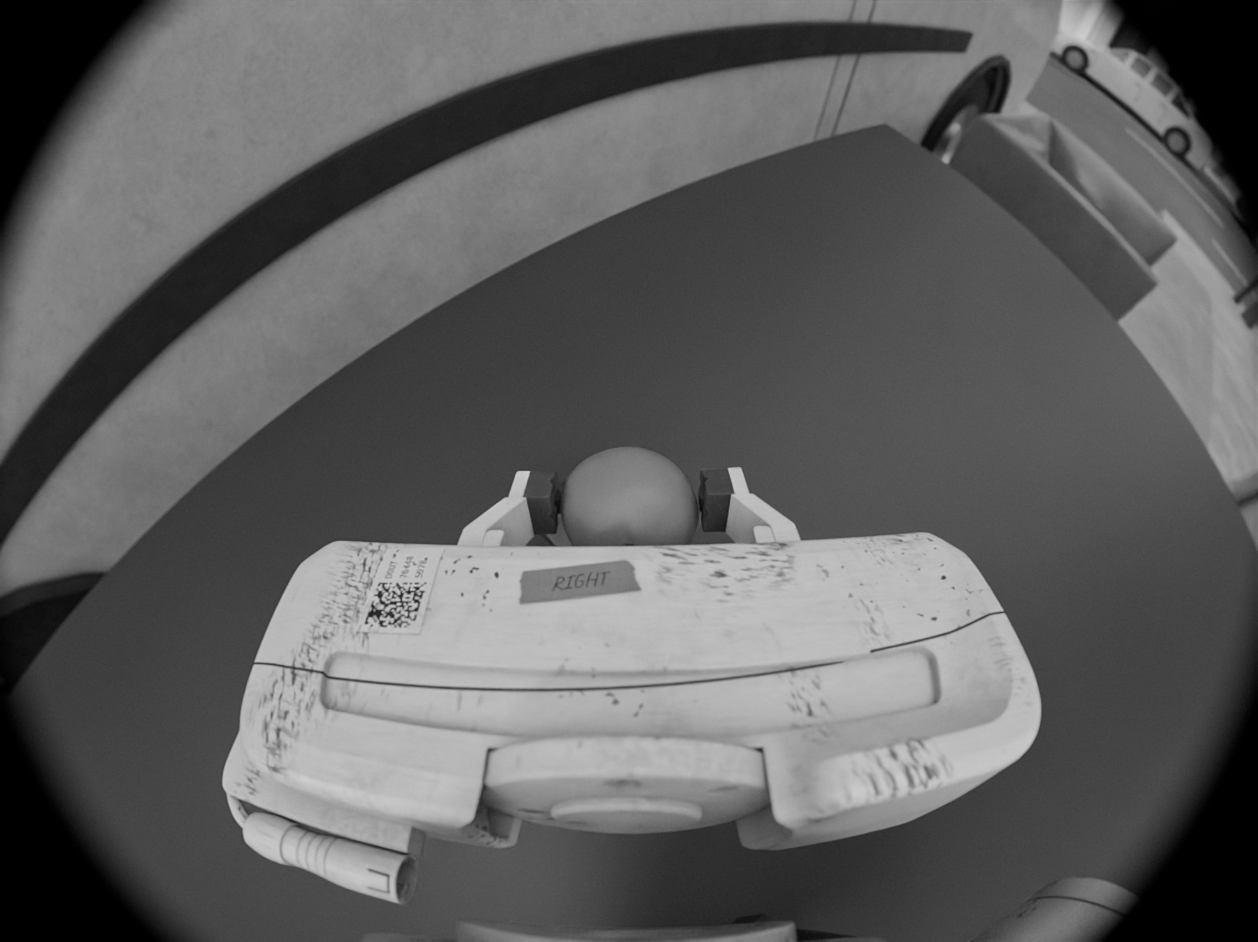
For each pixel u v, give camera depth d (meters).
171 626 0.259
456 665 0.092
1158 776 0.191
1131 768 0.202
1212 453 1.232
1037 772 0.218
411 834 0.070
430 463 0.315
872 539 0.118
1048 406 0.337
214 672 0.249
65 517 0.383
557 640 0.097
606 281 0.378
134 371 0.371
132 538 0.519
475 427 0.326
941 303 0.379
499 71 0.435
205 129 0.267
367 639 0.095
